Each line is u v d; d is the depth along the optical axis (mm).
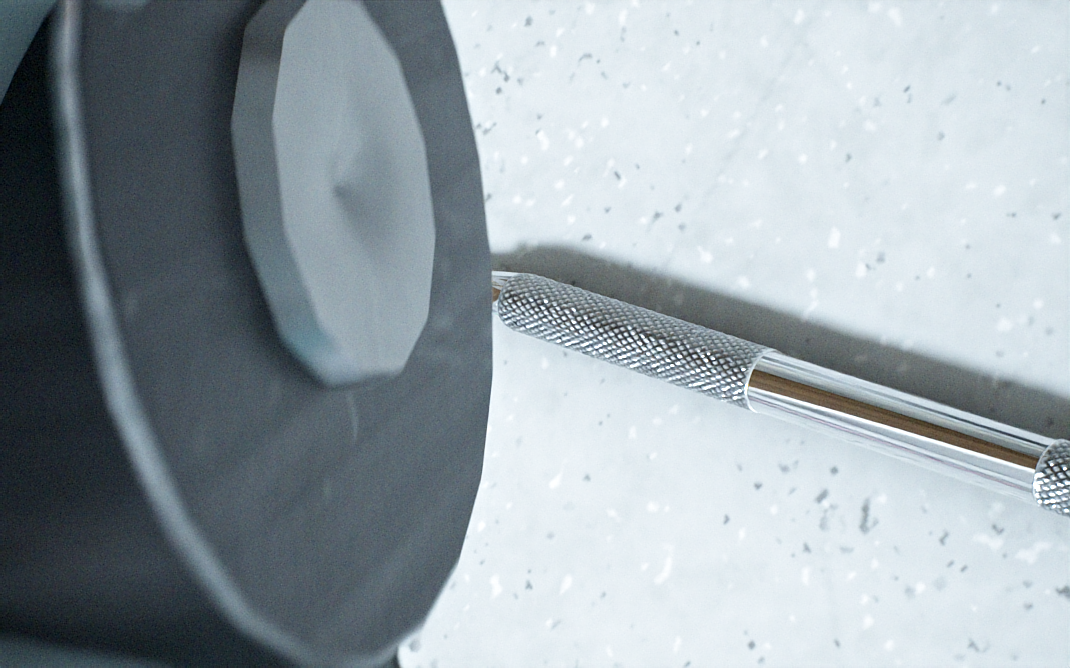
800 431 225
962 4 225
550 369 245
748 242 234
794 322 228
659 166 243
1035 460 202
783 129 235
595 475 239
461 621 245
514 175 255
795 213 231
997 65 221
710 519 229
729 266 235
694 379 227
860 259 225
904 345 220
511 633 240
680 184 241
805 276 229
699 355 226
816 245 229
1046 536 207
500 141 257
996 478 205
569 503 240
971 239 218
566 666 235
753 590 224
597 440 239
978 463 205
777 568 223
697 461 231
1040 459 202
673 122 243
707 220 238
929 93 225
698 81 243
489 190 257
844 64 232
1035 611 206
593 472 239
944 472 209
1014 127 219
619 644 232
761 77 238
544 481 242
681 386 230
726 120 239
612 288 243
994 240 217
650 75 247
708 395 228
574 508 239
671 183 242
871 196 226
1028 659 205
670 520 232
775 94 236
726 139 239
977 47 223
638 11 250
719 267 235
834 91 232
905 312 221
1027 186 216
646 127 245
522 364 248
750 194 235
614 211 245
